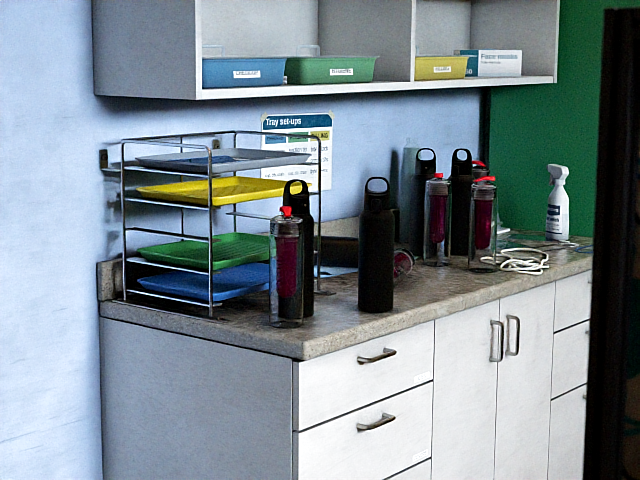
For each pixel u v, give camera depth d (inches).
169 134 114.19
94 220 108.02
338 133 134.80
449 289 115.18
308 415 97.05
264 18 122.26
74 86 104.56
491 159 156.53
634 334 46.07
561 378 132.51
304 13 127.13
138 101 110.62
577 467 138.30
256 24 121.41
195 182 112.74
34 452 105.52
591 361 46.05
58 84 103.17
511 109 153.73
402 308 106.82
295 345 95.07
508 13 149.50
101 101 107.15
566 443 135.31
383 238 103.70
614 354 45.42
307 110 130.05
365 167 139.53
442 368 112.53
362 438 103.44
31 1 100.01
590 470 46.67
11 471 103.75
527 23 148.05
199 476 104.06
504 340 121.36
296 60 111.94
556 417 132.59
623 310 45.75
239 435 100.42
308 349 94.77
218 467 102.46
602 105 44.45
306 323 100.88
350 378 101.07
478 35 152.53
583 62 146.61
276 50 124.25
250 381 98.85
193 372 102.89
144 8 101.01
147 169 104.77
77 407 108.87
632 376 46.34
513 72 143.12
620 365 46.12
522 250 137.10
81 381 108.90
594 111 146.49
